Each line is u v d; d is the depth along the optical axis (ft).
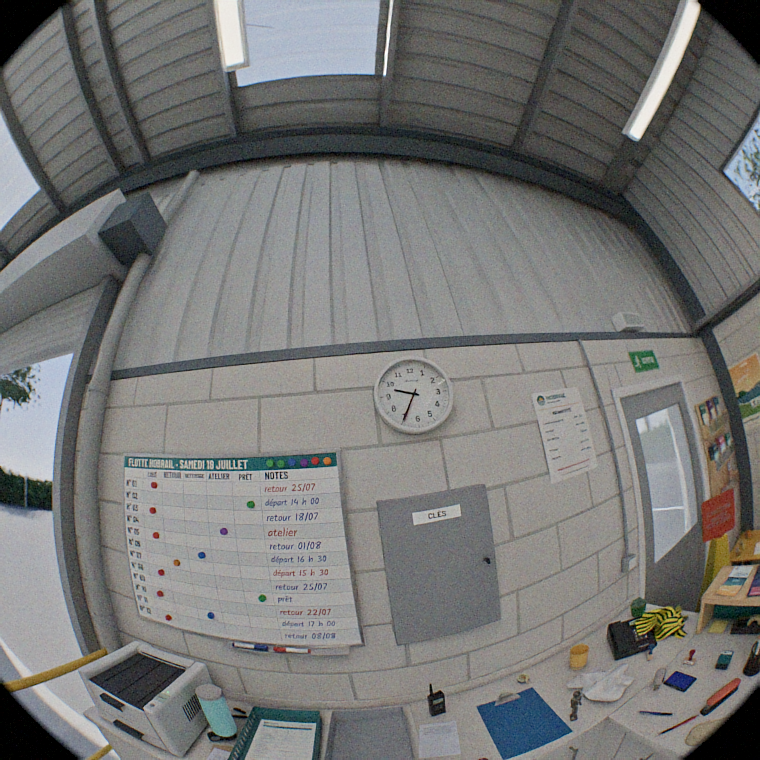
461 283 4.488
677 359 4.259
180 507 2.620
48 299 3.274
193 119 4.930
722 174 2.120
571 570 2.614
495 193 5.980
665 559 2.507
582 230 5.889
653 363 4.070
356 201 5.266
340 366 3.559
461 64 4.101
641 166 5.136
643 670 0.827
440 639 2.277
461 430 3.338
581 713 0.762
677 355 4.317
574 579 2.555
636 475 3.118
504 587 2.561
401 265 4.542
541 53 3.069
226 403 3.252
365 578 2.580
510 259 4.891
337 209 5.218
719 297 3.798
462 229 5.228
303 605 2.344
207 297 4.065
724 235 3.009
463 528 2.599
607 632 1.835
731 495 1.848
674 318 5.085
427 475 3.101
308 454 3.052
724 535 1.659
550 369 3.787
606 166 5.921
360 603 2.449
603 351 4.034
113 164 4.776
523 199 6.063
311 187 5.538
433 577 2.374
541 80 3.777
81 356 2.987
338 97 5.237
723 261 3.348
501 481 3.105
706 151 2.229
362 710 1.576
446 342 3.792
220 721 0.885
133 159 5.379
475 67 4.113
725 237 2.997
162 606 2.009
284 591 2.392
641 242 6.512
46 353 2.962
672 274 5.393
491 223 5.337
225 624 2.092
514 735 0.846
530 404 3.536
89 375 3.144
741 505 2.581
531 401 3.554
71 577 1.600
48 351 2.985
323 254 4.542
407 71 4.452
